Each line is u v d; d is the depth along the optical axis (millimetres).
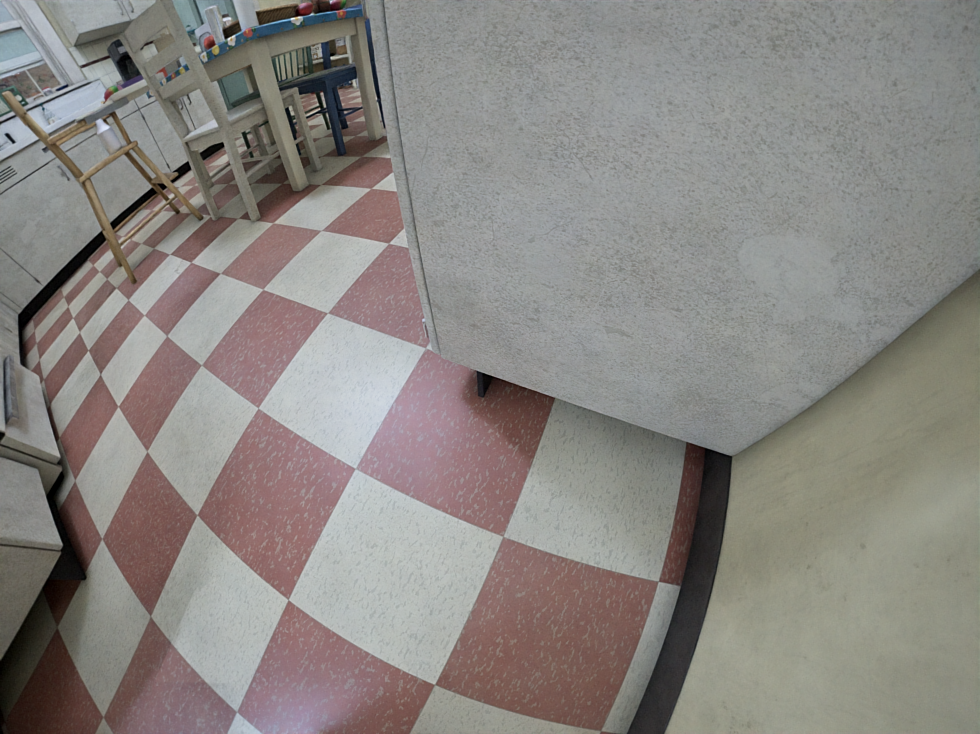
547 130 227
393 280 868
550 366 493
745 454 447
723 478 483
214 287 893
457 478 582
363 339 757
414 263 428
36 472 360
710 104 154
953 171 73
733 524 398
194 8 1548
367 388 685
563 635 419
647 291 316
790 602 207
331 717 307
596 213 272
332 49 2731
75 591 307
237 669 326
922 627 72
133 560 397
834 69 87
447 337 541
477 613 446
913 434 140
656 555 488
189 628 349
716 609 326
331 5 805
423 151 282
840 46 75
